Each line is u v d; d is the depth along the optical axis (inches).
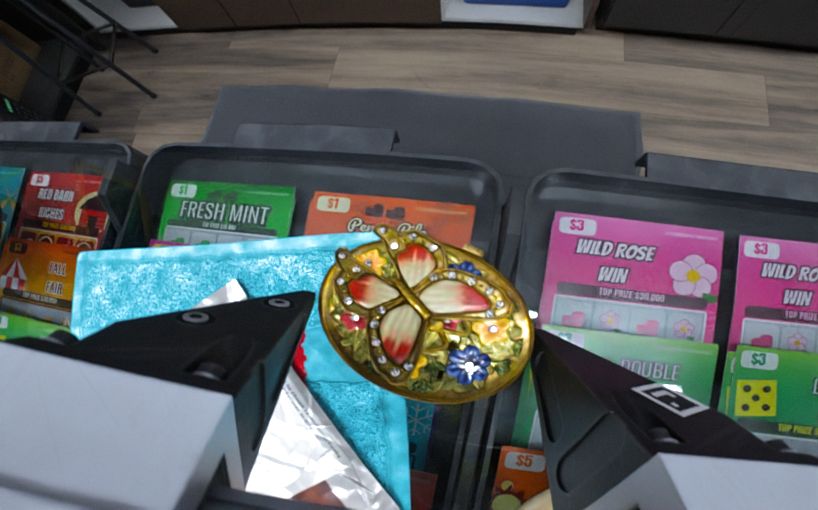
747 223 9.04
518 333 4.41
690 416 2.94
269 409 3.32
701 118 46.62
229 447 2.28
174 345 2.69
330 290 4.65
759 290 8.20
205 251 8.40
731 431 2.76
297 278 7.97
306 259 8.02
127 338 2.62
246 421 2.59
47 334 10.47
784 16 39.76
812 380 7.57
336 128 9.97
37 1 52.00
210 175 11.45
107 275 8.66
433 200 10.31
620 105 48.51
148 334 2.76
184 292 8.27
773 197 8.13
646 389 3.35
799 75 45.89
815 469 2.27
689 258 8.54
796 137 44.32
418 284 4.26
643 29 49.45
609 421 2.87
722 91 46.96
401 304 4.21
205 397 2.10
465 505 7.93
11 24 58.10
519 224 7.99
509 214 8.07
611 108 48.59
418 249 4.36
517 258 8.88
